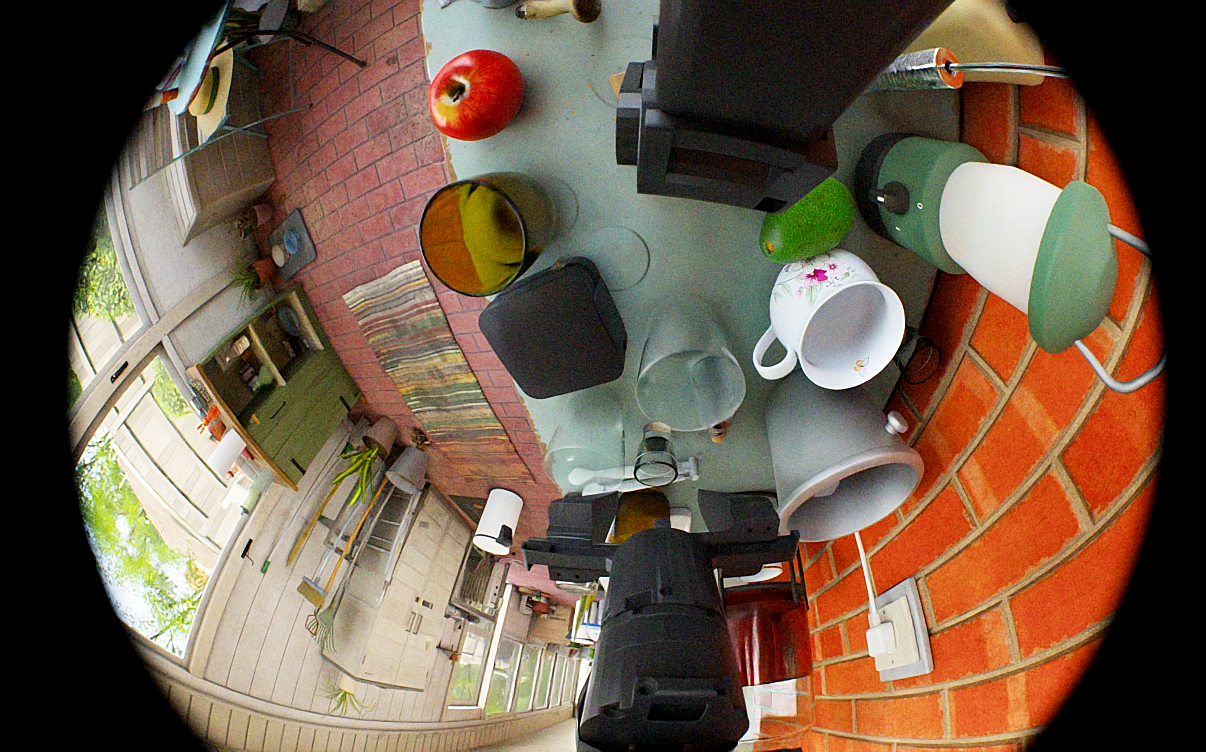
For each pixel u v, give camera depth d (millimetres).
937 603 174
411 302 1260
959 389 198
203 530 1639
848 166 175
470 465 2052
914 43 59
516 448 1864
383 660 1329
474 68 119
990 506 142
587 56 150
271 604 917
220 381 867
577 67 156
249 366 1032
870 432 208
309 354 1364
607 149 198
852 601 338
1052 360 86
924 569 213
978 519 153
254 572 886
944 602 164
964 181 84
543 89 168
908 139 121
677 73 52
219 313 847
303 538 1310
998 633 82
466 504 2482
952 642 130
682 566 130
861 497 274
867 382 306
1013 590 88
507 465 1985
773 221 178
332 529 1441
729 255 243
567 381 278
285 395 1116
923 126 129
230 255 852
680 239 240
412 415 1793
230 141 437
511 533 1984
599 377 273
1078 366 60
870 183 160
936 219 115
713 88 55
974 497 164
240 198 662
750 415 355
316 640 1133
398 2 402
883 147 139
